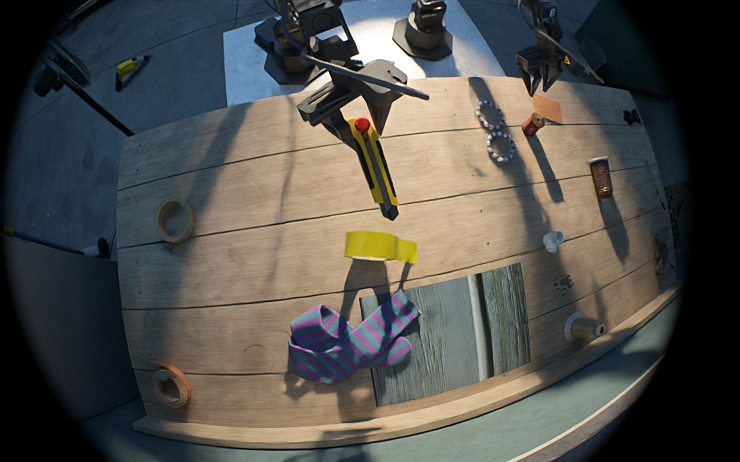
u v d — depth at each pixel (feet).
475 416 1.560
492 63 3.018
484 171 2.159
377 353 1.845
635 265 1.973
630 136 2.269
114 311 2.407
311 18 1.093
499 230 2.066
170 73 5.674
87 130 5.450
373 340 1.876
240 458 1.385
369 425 1.687
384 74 1.104
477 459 1.077
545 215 2.087
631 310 1.881
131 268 2.009
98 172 5.198
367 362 1.863
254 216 2.094
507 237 2.055
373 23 3.123
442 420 1.561
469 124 2.242
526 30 5.977
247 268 2.020
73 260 1.938
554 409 1.256
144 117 5.443
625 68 4.623
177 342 1.896
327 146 2.200
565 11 6.341
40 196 5.110
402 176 2.150
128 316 1.925
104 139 5.369
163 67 5.727
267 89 2.926
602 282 1.957
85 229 4.927
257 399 1.820
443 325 1.930
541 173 2.159
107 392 1.846
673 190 3.545
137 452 1.178
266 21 2.937
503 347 1.882
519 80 2.352
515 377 1.827
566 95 2.338
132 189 2.146
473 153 2.189
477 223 2.078
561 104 2.312
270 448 1.519
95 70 5.891
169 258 2.030
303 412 1.804
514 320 1.922
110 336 2.219
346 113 2.256
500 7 6.139
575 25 6.208
